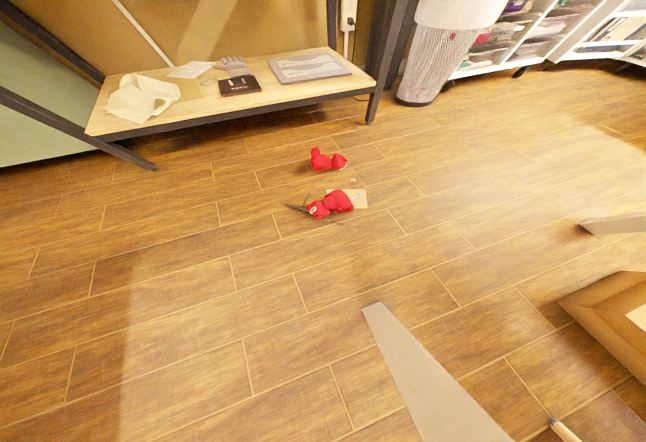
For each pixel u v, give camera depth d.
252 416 0.333
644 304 0.329
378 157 0.697
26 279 0.469
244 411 0.337
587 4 0.747
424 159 0.688
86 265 0.486
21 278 0.470
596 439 0.314
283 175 0.653
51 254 0.504
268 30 0.696
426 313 0.418
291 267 0.477
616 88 0.957
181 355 0.382
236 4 0.606
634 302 0.341
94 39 0.582
